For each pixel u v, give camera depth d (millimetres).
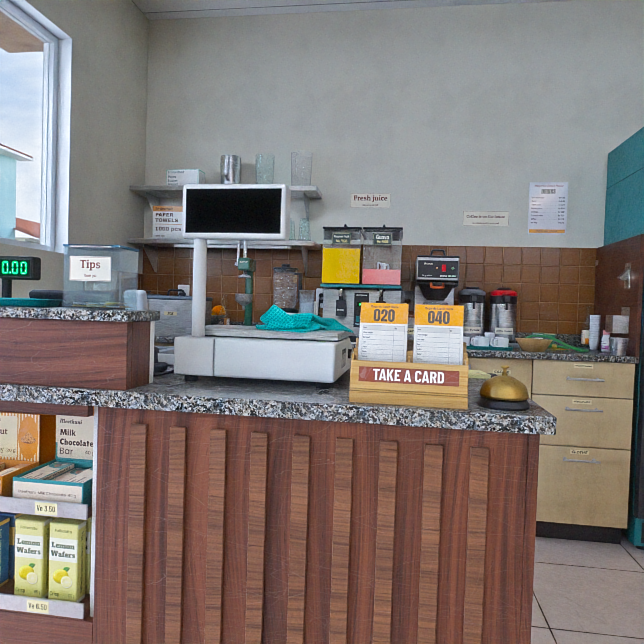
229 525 988
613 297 2833
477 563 917
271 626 981
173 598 998
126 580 1020
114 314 990
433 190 3247
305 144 3352
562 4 3118
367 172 3301
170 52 3465
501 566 920
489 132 3192
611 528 2631
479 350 2601
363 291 2969
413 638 944
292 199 3372
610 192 3001
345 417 933
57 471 1125
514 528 916
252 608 976
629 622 1961
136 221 3416
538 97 3149
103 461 1021
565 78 3125
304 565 960
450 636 935
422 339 983
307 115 3346
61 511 1037
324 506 962
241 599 988
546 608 2036
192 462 996
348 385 1162
